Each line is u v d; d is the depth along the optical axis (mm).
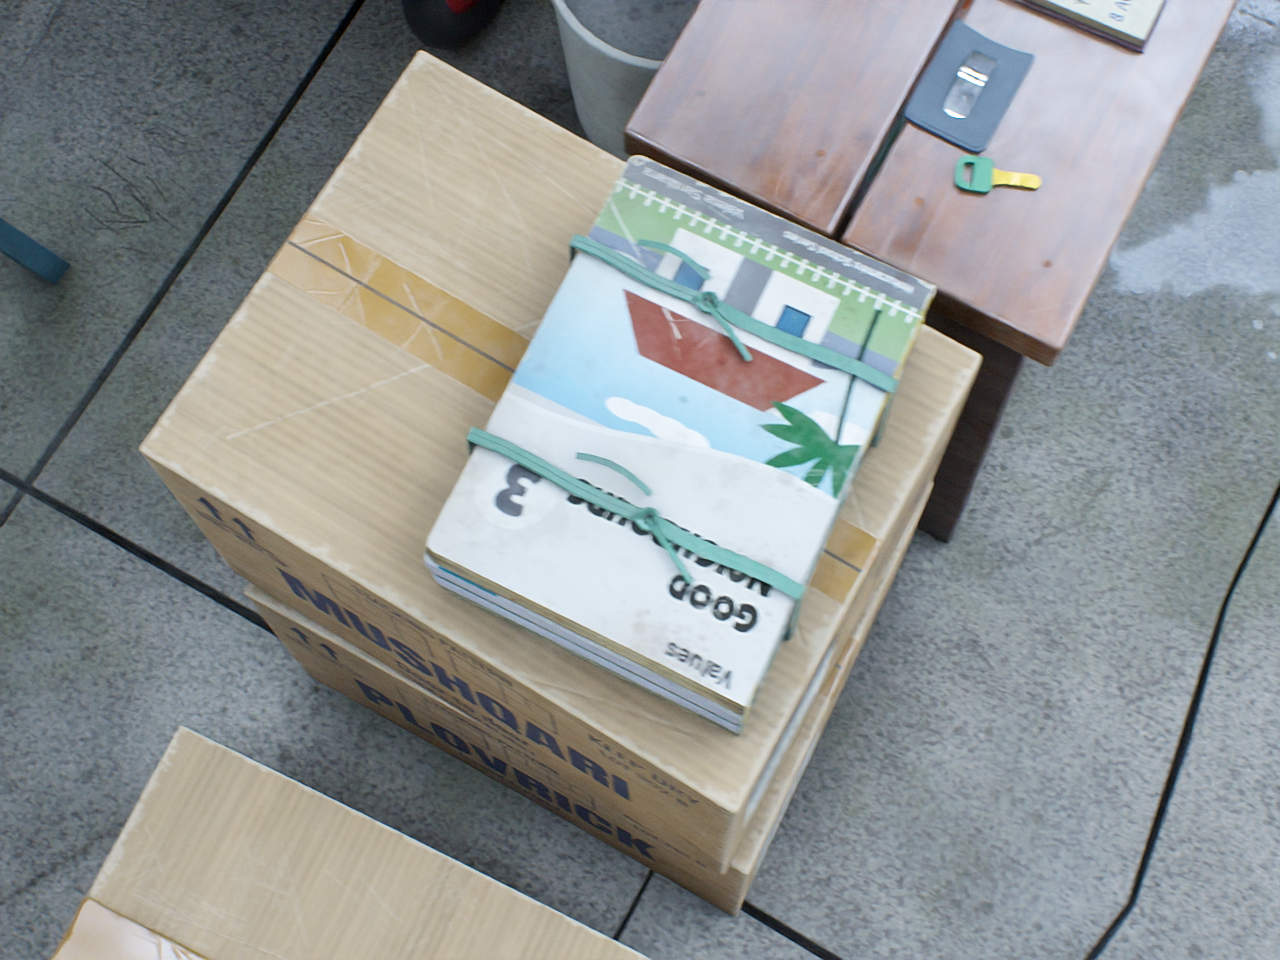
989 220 1034
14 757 1386
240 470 984
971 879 1347
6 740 1390
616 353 926
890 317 930
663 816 1055
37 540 1446
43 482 1463
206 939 1131
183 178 1560
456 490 900
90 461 1470
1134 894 1354
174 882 1143
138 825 1156
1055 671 1402
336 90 1591
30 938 1339
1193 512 1446
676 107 1063
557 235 1034
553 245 1031
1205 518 1445
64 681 1406
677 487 899
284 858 1147
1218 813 1363
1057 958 1327
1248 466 1460
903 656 1406
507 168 1049
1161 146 1051
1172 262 1525
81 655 1413
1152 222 1538
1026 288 1019
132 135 1575
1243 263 1523
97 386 1503
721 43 1078
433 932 1131
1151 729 1385
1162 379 1487
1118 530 1442
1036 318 1012
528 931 1130
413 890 1140
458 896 1138
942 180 1044
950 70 1066
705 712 900
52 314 1516
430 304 1018
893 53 1074
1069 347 1498
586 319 933
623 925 1358
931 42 1077
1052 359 1019
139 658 1412
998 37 1077
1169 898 1341
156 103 1586
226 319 1513
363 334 1012
